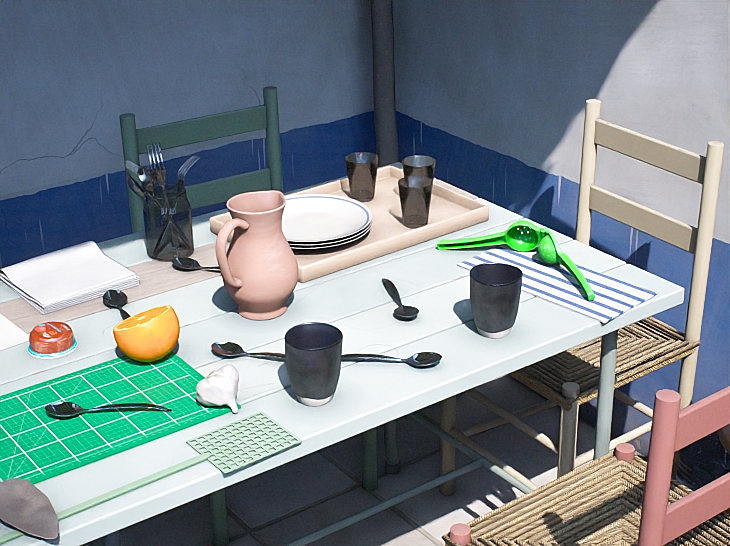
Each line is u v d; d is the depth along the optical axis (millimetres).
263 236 1999
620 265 2233
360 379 1879
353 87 3416
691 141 2638
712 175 2452
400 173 2595
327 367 1771
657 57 2654
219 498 2668
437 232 2346
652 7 2629
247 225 1985
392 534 2750
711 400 1644
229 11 3112
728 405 1671
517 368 1952
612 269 2214
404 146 3480
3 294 2163
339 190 2553
